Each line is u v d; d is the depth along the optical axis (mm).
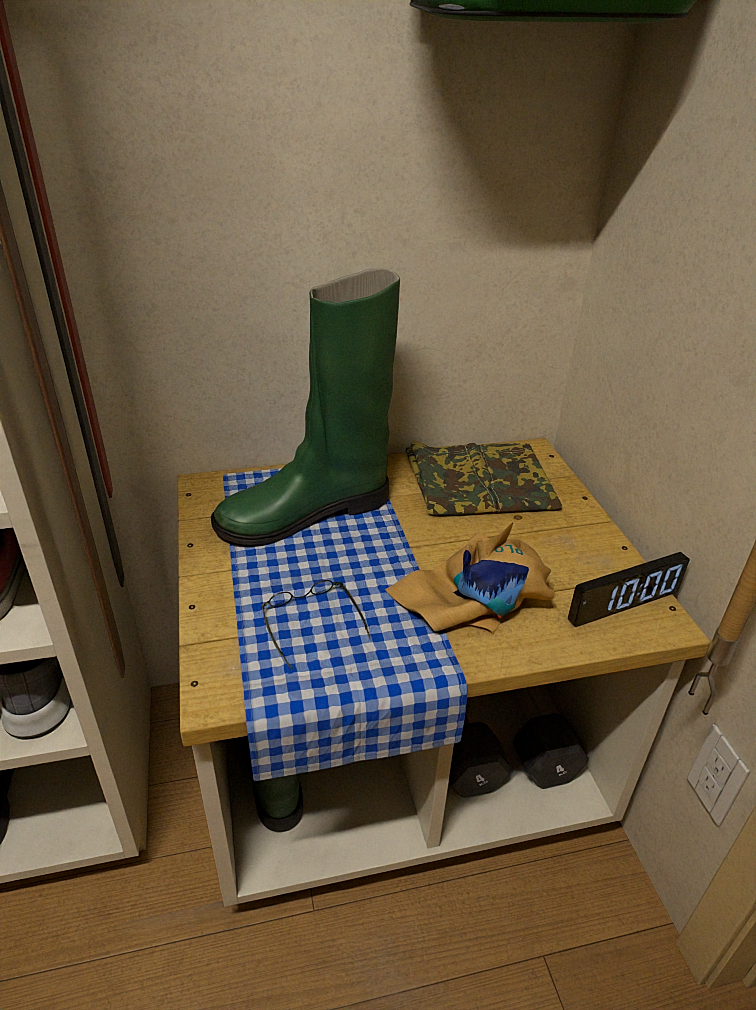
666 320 898
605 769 1094
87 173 849
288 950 995
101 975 965
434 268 1012
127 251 908
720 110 767
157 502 1129
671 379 901
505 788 1118
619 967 989
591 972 983
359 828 1059
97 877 1069
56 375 858
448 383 1125
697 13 785
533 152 951
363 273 902
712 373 825
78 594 844
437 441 1183
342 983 964
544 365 1146
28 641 787
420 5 722
